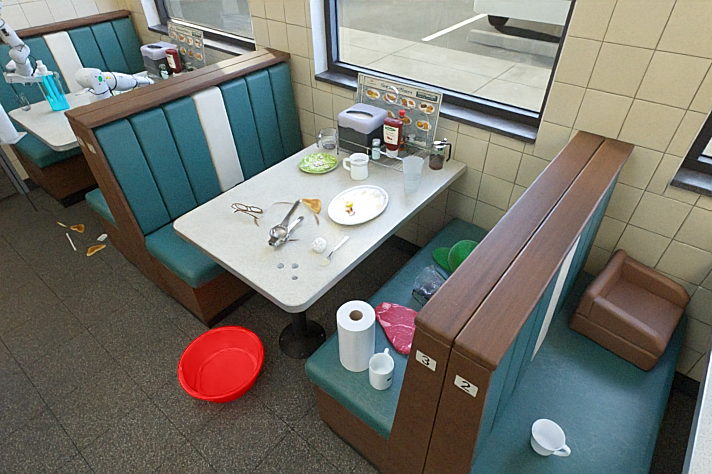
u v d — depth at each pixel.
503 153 1.810
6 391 1.897
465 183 2.020
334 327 2.150
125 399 1.861
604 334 1.460
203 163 2.105
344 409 1.454
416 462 1.264
